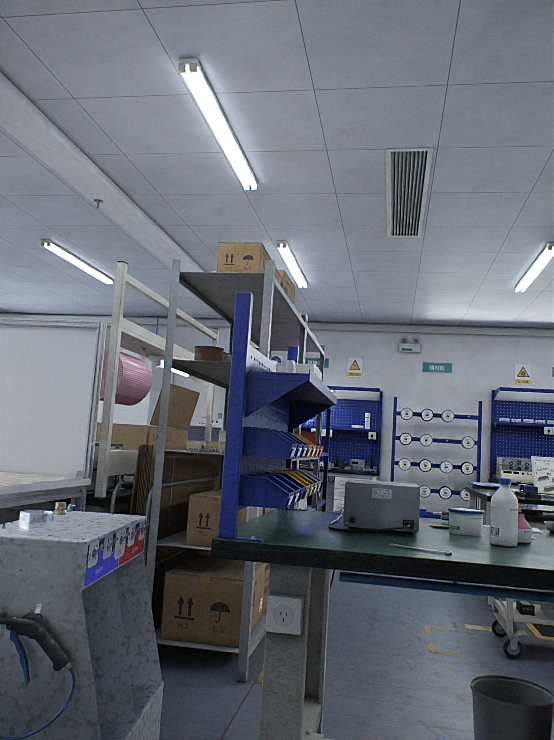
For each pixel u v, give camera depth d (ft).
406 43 8.414
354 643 11.268
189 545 9.653
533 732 6.329
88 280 22.551
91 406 9.354
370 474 23.629
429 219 14.632
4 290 25.071
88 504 9.770
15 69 9.611
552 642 12.133
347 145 11.334
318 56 8.815
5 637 3.915
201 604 9.523
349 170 12.340
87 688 3.856
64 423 9.486
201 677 9.179
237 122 10.771
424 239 16.009
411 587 5.432
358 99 9.828
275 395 5.279
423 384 26.202
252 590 9.280
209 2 7.871
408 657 10.684
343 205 14.125
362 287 21.089
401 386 26.344
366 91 9.596
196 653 10.200
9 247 19.075
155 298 11.638
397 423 26.179
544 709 6.378
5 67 9.575
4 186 14.289
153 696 4.931
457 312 23.837
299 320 12.847
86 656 3.880
